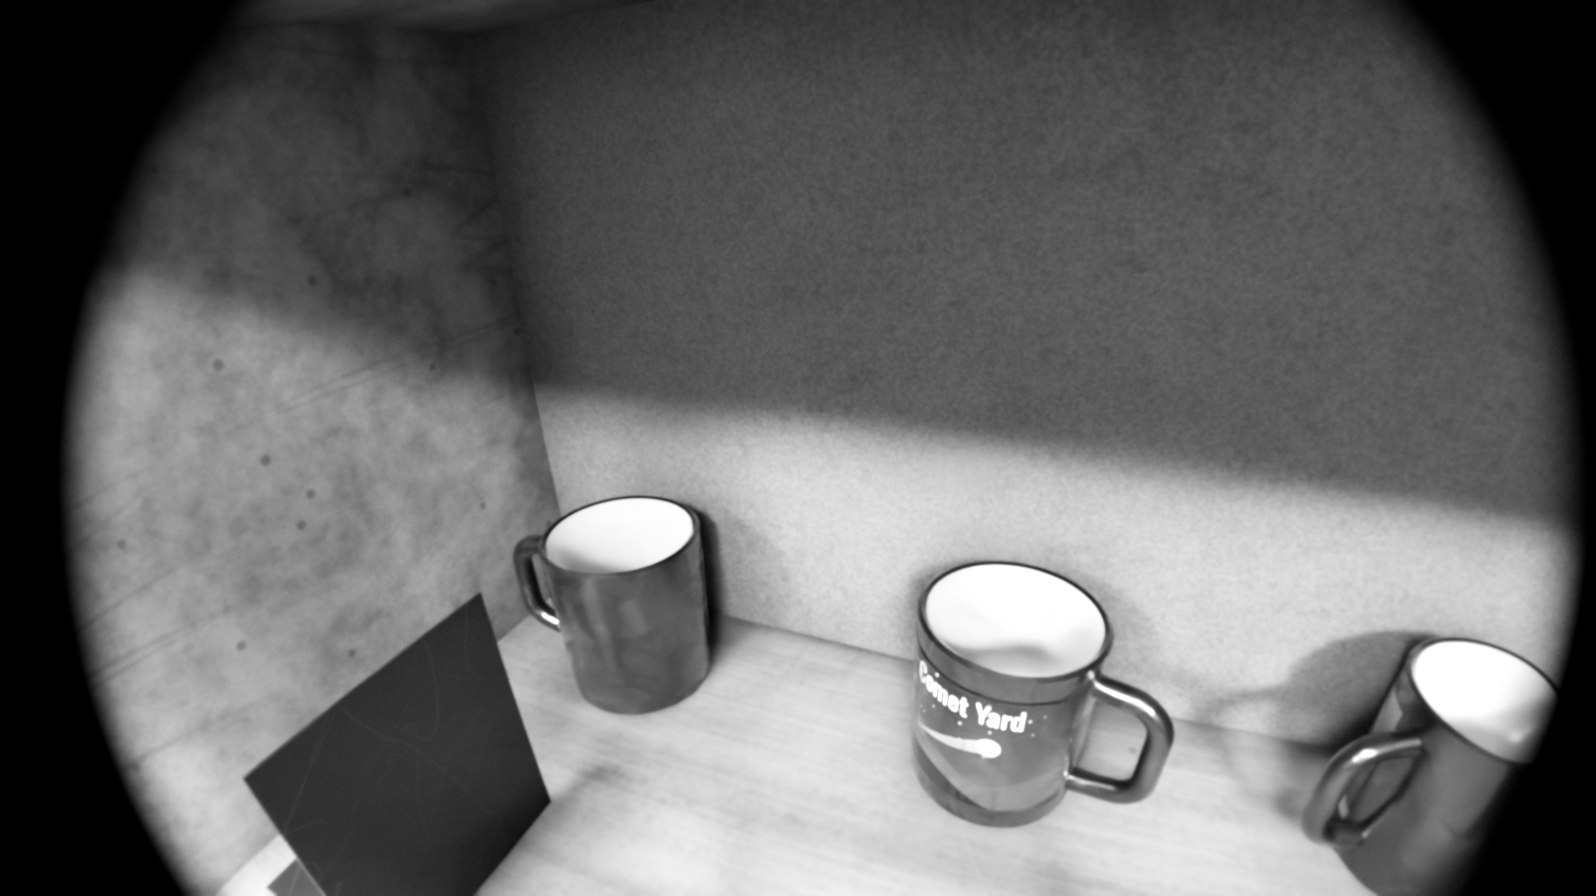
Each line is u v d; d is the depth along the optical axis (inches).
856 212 11.54
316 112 9.87
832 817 11.75
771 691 14.58
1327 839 9.60
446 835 9.55
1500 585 10.10
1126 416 11.41
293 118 9.52
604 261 13.76
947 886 10.50
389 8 9.42
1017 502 12.84
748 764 12.82
